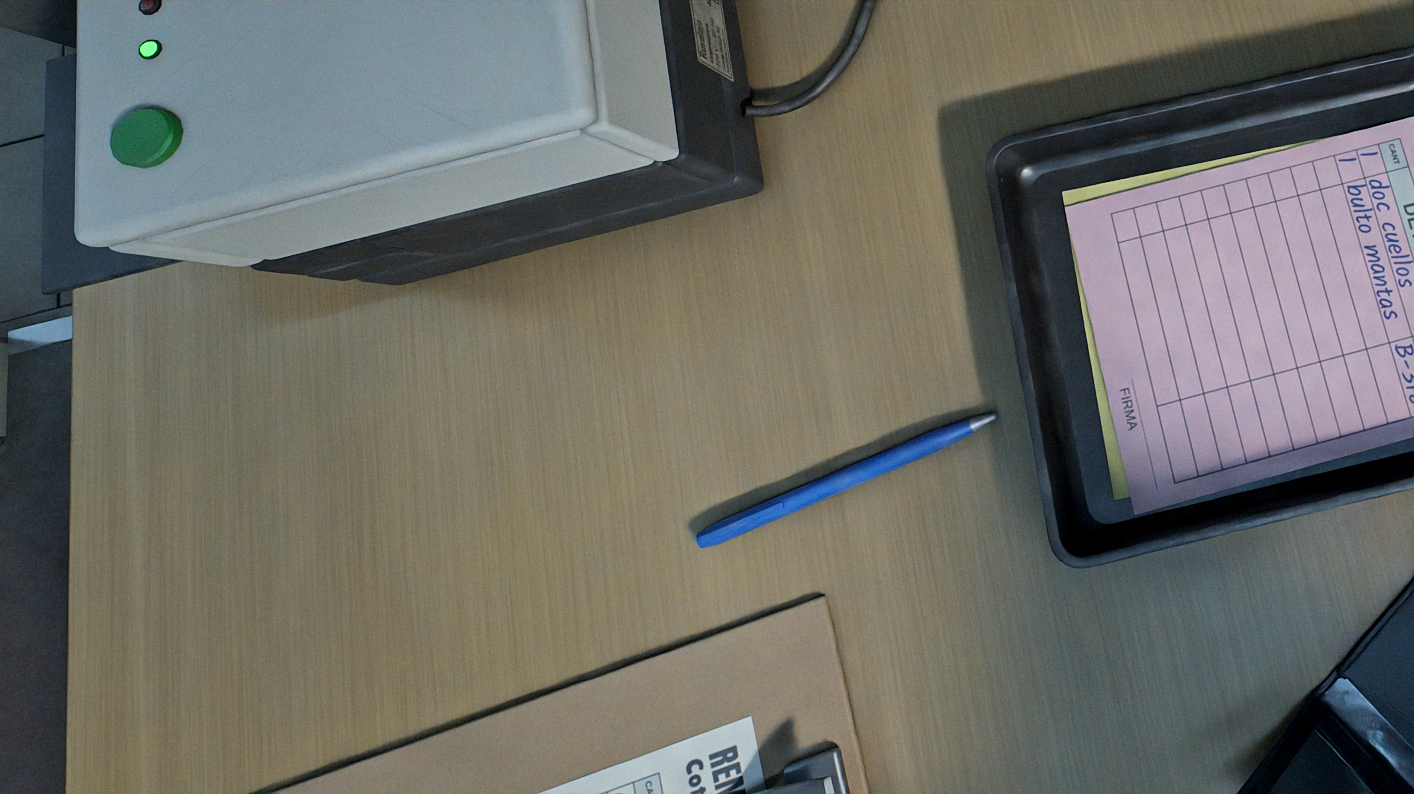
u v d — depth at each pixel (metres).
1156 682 0.435
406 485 0.456
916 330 0.471
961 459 0.457
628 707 0.430
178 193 0.345
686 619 0.442
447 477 0.457
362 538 0.451
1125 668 0.436
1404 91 0.493
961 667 0.437
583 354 0.470
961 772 0.427
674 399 0.464
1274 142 0.487
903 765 0.428
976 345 0.469
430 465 0.458
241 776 0.429
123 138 0.345
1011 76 0.500
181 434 0.462
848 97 0.498
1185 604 0.442
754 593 0.444
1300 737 0.420
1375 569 0.445
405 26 0.359
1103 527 0.446
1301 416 0.455
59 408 1.249
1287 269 0.471
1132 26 0.506
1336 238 0.474
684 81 0.427
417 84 0.354
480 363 0.469
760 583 0.445
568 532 0.451
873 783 0.426
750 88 0.500
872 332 0.471
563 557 0.449
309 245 0.393
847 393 0.465
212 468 0.459
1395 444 0.454
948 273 0.477
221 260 0.385
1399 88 0.493
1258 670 0.436
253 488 0.456
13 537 1.213
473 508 0.454
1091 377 0.462
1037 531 0.450
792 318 0.473
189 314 0.475
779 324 0.472
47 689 1.173
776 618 0.438
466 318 0.474
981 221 0.483
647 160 0.403
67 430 1.242
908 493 0.454
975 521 0.451
